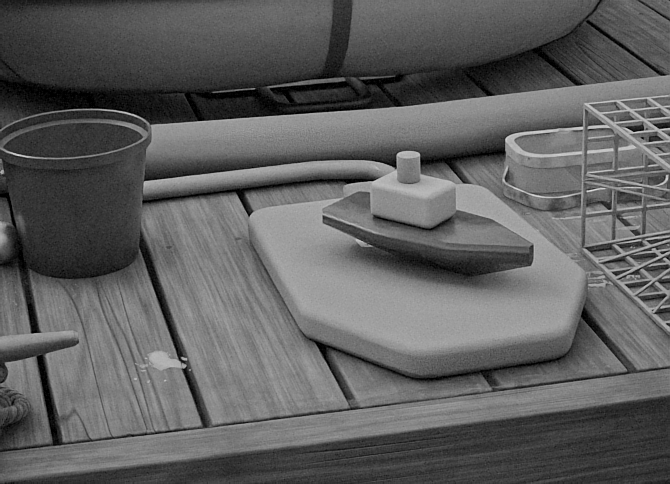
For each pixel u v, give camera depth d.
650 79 2.177
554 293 1.667
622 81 2.171
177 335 1.689
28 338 1.504
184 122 2.264
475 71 2.447
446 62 2.262
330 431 1.493
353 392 1.562
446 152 2.088
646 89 2.158
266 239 1.810
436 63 2.256
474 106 2.096
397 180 1.719
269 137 2.041
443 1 2.158
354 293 1.677
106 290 1.775
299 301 1.668
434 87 2.381
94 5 2.123
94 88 2.260
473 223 1.709
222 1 2.097
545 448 1.530
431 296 1.667
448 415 1.514
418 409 1.526
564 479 1.545
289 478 1.484
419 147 2.072
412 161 1.701
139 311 1.727
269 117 2.066
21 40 2.201
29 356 1.506
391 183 1.711
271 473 1.478
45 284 1.793
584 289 1.692
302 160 2.054
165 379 1.588
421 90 2.369
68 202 1.763
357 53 2.181
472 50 2.258
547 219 1.928
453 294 1.670
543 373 1.584
